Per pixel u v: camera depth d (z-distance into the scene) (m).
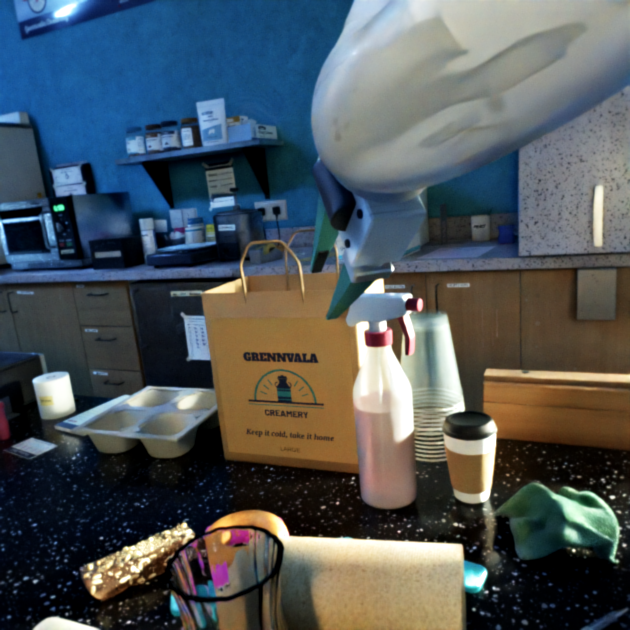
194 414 0.971
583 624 0.507
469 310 1.946
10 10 3.243
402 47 0.204
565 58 0.181
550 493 0.627
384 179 0.253
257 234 2.502
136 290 2.543
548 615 0.522
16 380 1.217
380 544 0.487
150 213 3.191
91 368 2.808
